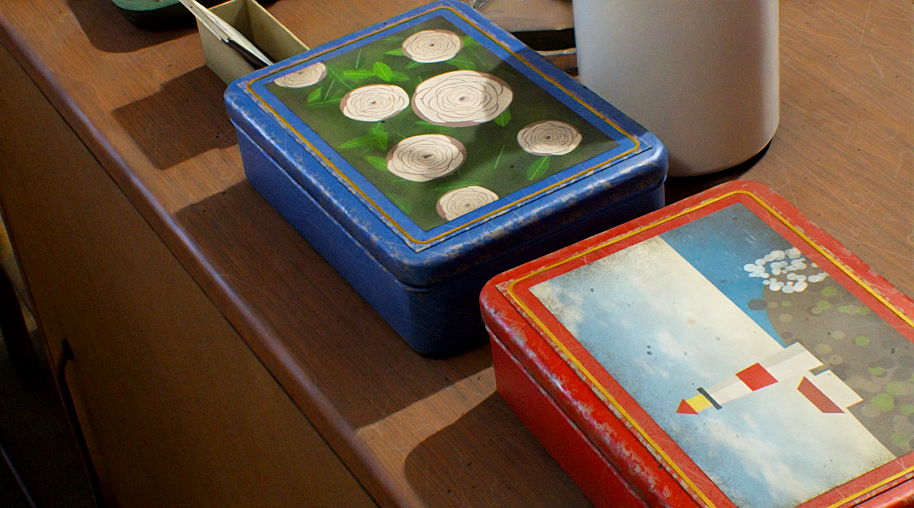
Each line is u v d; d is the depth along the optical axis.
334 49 0.794
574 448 0.610
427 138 0.727
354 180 0.708
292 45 0.858
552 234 0.688
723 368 0.593
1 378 1.969
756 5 0.730
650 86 0.742
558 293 0.635
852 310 0.609
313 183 0.715
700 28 0.723
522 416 0.649
